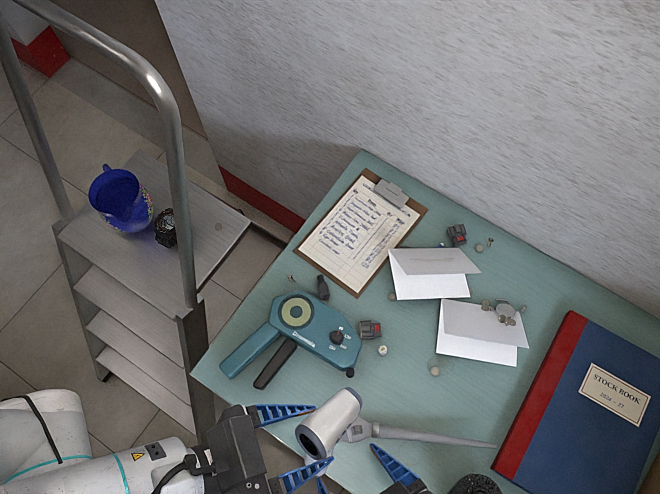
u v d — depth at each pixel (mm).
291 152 1455
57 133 2156
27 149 2131
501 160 969
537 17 698
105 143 2137
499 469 948
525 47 745
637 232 911
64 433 678
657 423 973
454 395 1017
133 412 1766
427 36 835
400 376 1031
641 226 894
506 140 919
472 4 740
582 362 1014
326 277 1104
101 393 1789
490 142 947
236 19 1103
